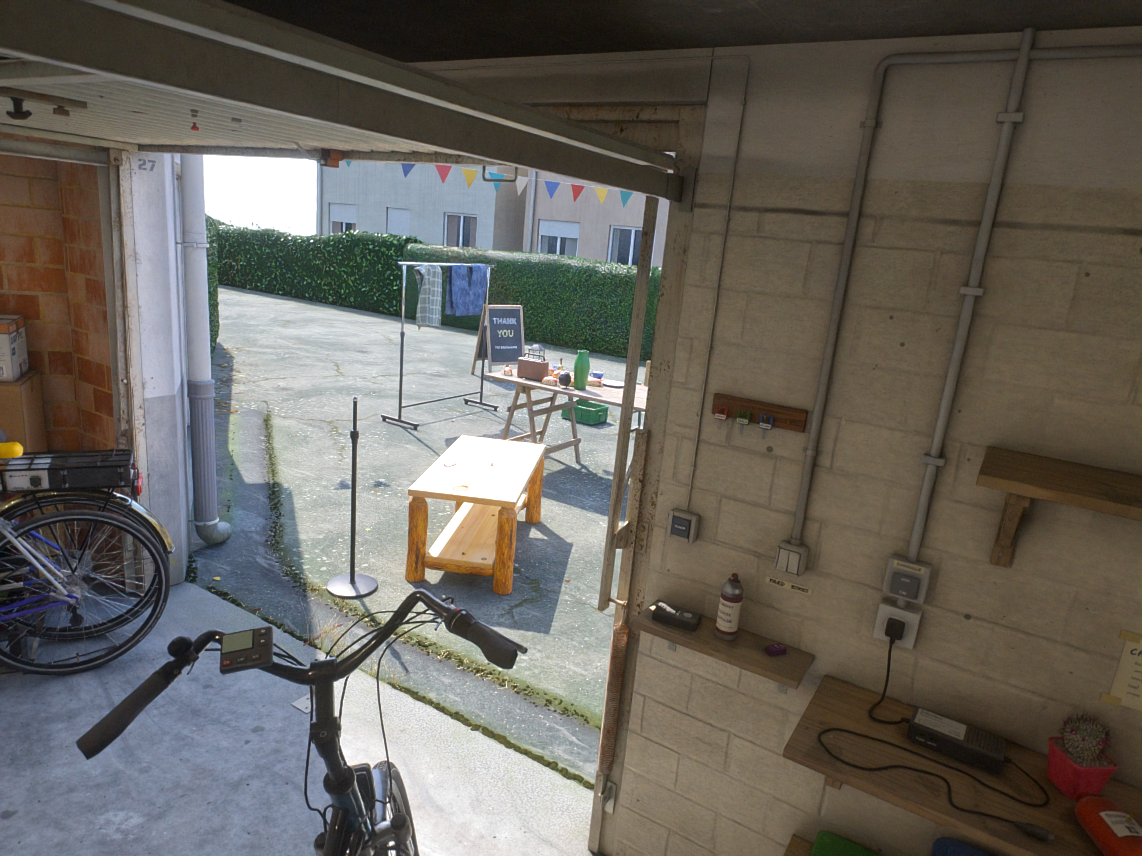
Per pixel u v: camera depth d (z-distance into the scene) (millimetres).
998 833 1315
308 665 3115
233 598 3599
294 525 4496
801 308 1658
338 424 6771
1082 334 1395
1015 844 1294
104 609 3391
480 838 2312
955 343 1491
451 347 11708
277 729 2713
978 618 1574
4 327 3066
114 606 3423
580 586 4054
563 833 2362
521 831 2354
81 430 3503
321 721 1173
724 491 1831
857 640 1719
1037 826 1313
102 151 2990
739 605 1787
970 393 1510
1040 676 1530
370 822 1409
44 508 3487
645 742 2086
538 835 2345
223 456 5619
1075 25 1305
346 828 1258
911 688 1672
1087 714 1425
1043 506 1476
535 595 3906
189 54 762
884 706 1664
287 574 3888
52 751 2504
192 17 792
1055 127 1363
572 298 12572
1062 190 1374
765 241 1675
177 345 3599
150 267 3244
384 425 6882
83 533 3639
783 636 1814
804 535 1743
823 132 1573
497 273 13332
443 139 1092
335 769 1191
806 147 1596
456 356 10932
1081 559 1457
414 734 2755
